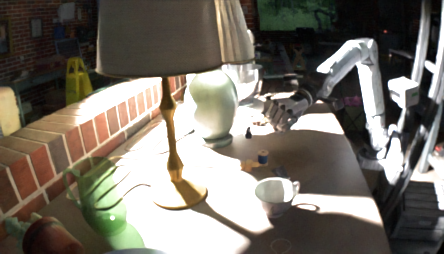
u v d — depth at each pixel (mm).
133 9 395
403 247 714
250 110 1052
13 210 463
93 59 5451
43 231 336
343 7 6695
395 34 6949
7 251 364
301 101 676
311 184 566
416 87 608
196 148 835
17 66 3522
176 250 419
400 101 654
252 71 1026
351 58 771
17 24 3433
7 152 535
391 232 825
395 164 744
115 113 901
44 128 701
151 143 896
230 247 415
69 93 2386
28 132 673
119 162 772
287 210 492
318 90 696
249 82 1034
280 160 703
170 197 559
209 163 734
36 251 310
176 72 418
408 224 744
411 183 941
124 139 954
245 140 858
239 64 1071
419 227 700
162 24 399
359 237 358
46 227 347
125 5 399
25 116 3186
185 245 431
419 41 854
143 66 410
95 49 5275
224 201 556
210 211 526
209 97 764
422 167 1388
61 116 810
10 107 953
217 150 808
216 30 475
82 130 731
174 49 411
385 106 2975
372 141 967
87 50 5252
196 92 780
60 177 632
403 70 4745
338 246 355
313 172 615
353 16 5815
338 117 2849
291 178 607
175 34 407
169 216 519
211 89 765
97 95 1060
